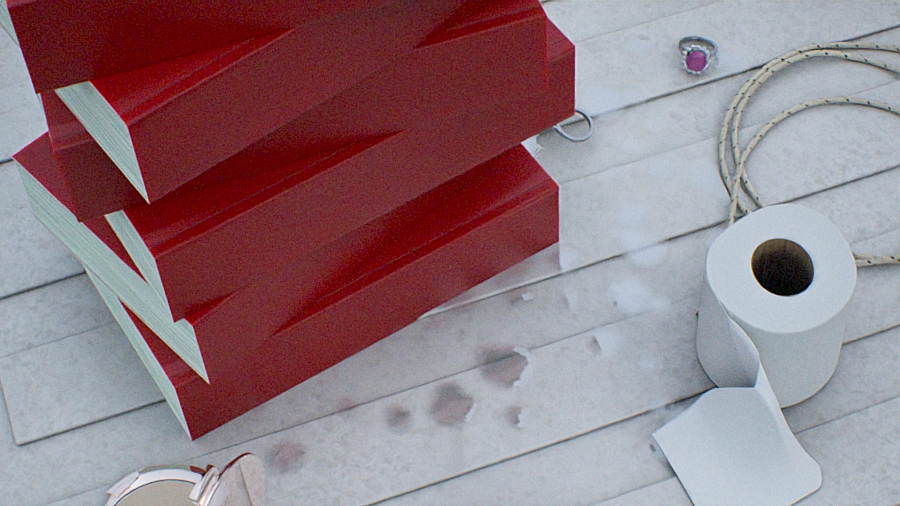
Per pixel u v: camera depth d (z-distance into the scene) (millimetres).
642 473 785
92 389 821
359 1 642
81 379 824
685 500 772
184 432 808
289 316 783
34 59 616
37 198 803
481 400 808
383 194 752
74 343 836
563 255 853
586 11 950
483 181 828
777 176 875
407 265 802
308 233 742
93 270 803
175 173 653
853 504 766
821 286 759
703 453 781
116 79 633
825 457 781
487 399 808
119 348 834
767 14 939
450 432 799
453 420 802
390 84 705
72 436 810
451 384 813
